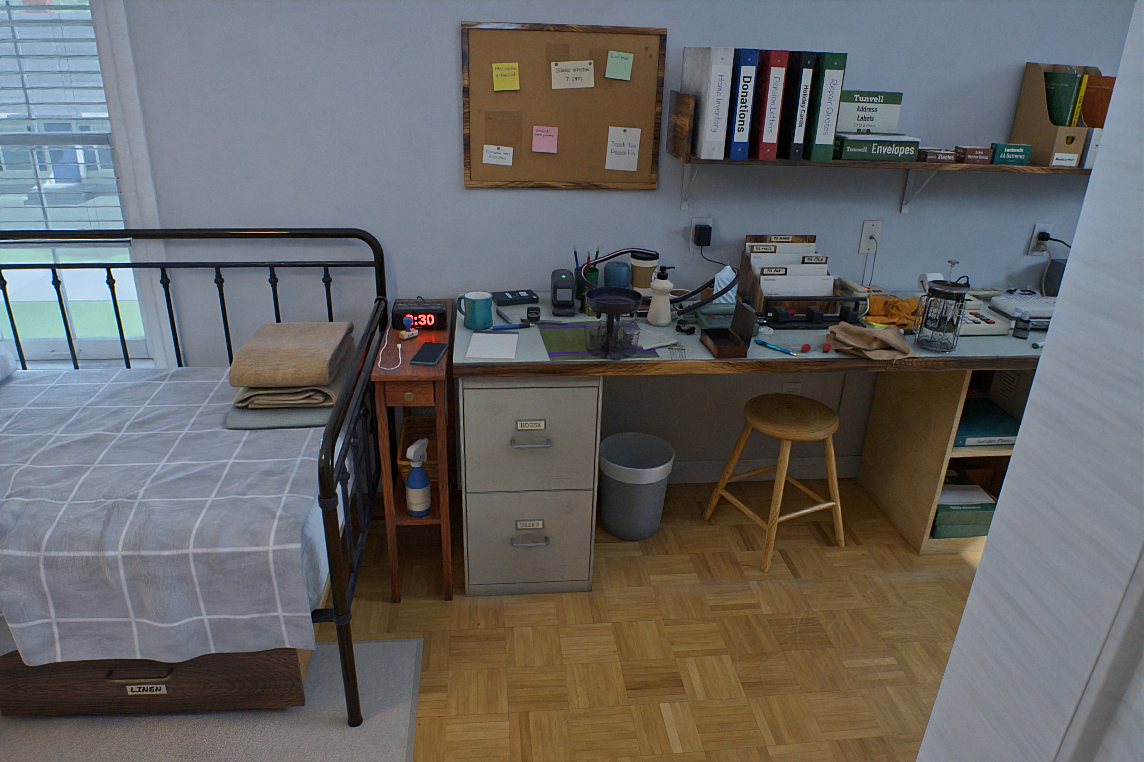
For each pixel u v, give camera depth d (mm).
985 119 2472
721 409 2803
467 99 2270
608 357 2013
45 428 1970
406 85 2254
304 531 1630
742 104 2093
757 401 2503
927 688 1973
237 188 2319
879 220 2574
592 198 2446
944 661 2064
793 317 2318
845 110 2342
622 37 2249
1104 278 275
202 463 1833
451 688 1938
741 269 2530
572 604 2250
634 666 2028
